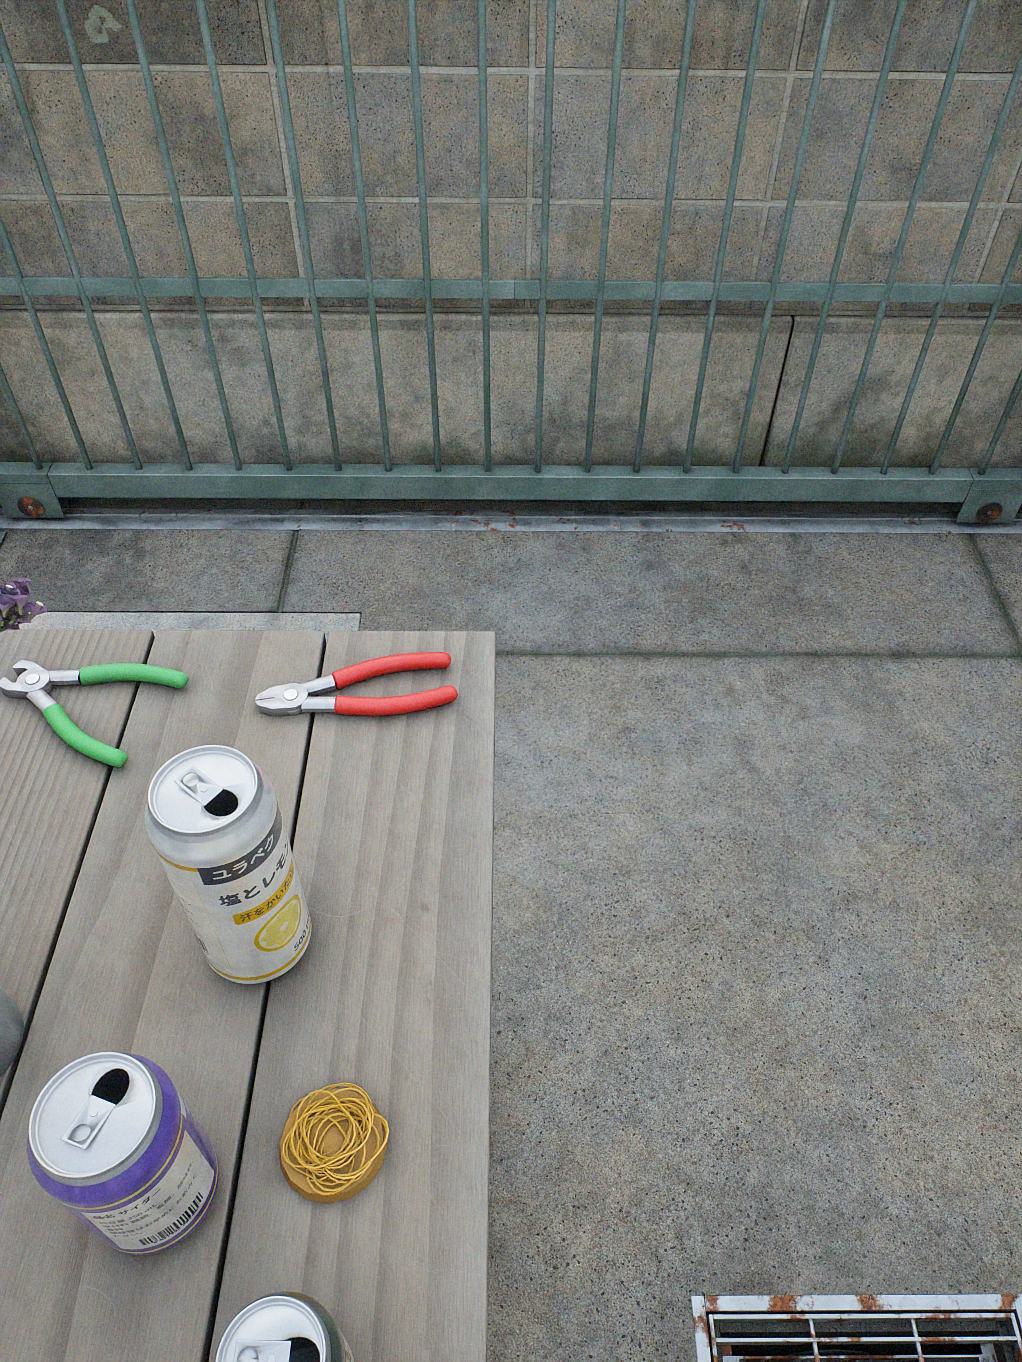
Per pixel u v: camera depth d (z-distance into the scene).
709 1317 1.200
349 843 0.692
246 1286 0.517
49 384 1.984
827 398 2.016
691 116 1.640
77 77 1.520
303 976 0.628
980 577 2.059
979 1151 1.325
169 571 2.045
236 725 0.760
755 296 1.785
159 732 0.754
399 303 1.875
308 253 1.722
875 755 1.755
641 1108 1.357
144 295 1.778
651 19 1.538
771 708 1.823
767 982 1.478
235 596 1.999
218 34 1.549
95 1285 0.517
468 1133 0.568
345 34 1.480
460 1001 0.619
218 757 0.535
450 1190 0.548
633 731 1.785
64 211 1.748
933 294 1.784
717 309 1.890
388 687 0.786
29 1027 0.613
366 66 1.585
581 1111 1.354
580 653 1.911
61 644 0.813
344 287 1.769
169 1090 0.474
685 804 1.683
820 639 1.939
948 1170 1.310
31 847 0.688
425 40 1.558
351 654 0.809
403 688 0.786
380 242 1.790
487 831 0.700
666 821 1.661
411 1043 0.601
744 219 1.764
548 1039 1.418
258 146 1.670
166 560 2.067
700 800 1.689
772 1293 1.216
